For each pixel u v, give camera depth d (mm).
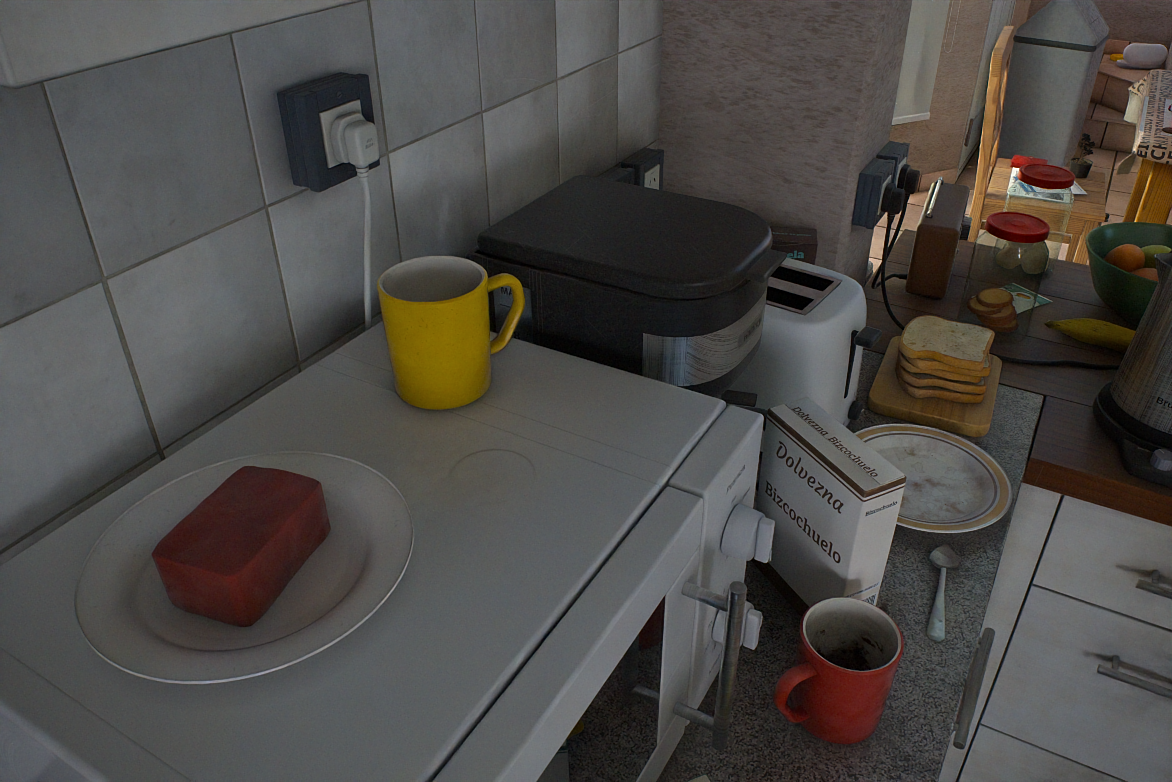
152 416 687
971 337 1141
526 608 523
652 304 734
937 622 856
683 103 1291
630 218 824
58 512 637
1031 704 1271
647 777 677
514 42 962
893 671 707
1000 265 1501
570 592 534
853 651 783
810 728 750
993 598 1220
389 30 796
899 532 966
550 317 796
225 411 751
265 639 492
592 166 1185
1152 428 1048
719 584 708
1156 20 5065
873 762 734
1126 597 1117
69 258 594
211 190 679
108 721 459
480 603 526
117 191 612
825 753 742
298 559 534
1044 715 1268
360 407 698
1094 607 1147
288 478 549
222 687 477
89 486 654
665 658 630
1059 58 4285
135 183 622
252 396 772
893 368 1210
